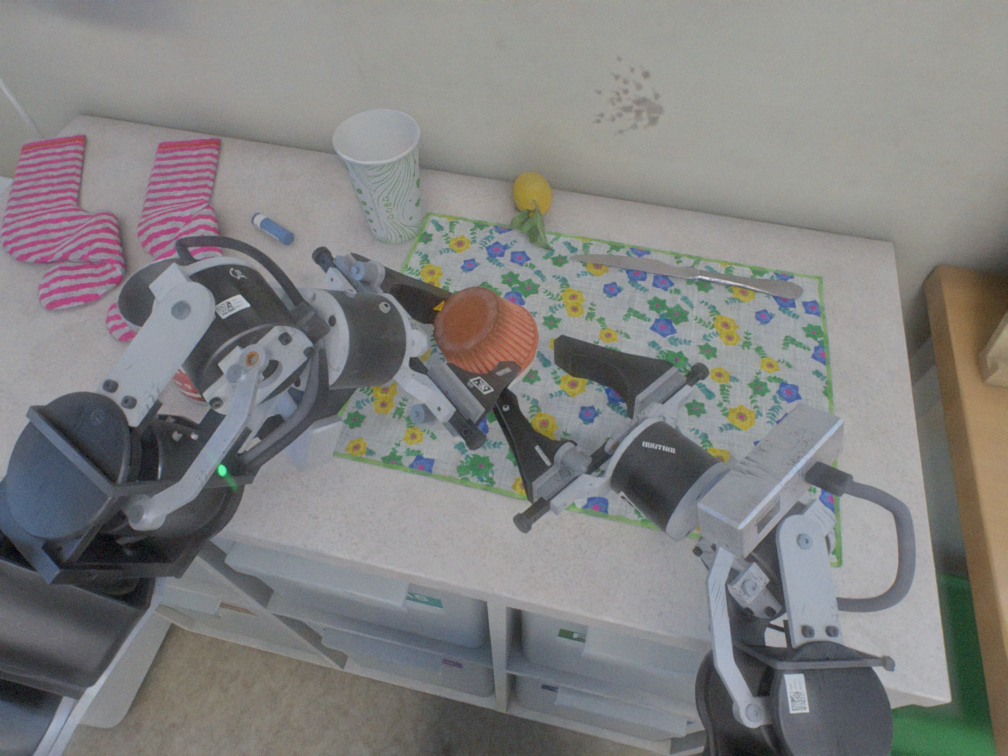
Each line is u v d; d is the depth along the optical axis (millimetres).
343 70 652
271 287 321
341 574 539
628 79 591
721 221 680
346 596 546
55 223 659
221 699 1245
